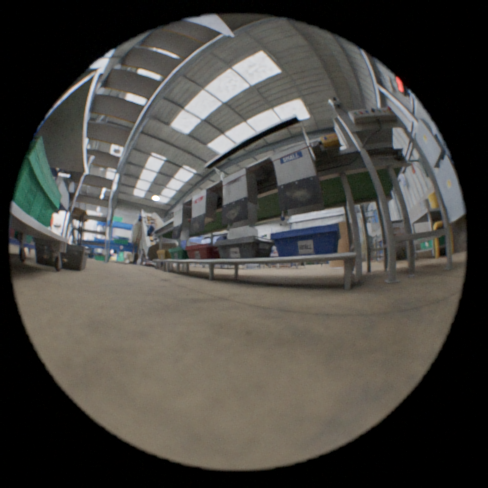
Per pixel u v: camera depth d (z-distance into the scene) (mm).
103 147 4415
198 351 164
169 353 144
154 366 107
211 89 3020
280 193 807
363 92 1044
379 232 2677
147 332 189
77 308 155
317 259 579
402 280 354
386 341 89
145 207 12485
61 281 247
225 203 1141
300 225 9963
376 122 371
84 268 742
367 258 999
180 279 1074
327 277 1038
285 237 753
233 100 3582
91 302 224
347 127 546
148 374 88
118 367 77
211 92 3170
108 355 87
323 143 564
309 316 289
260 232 19383
